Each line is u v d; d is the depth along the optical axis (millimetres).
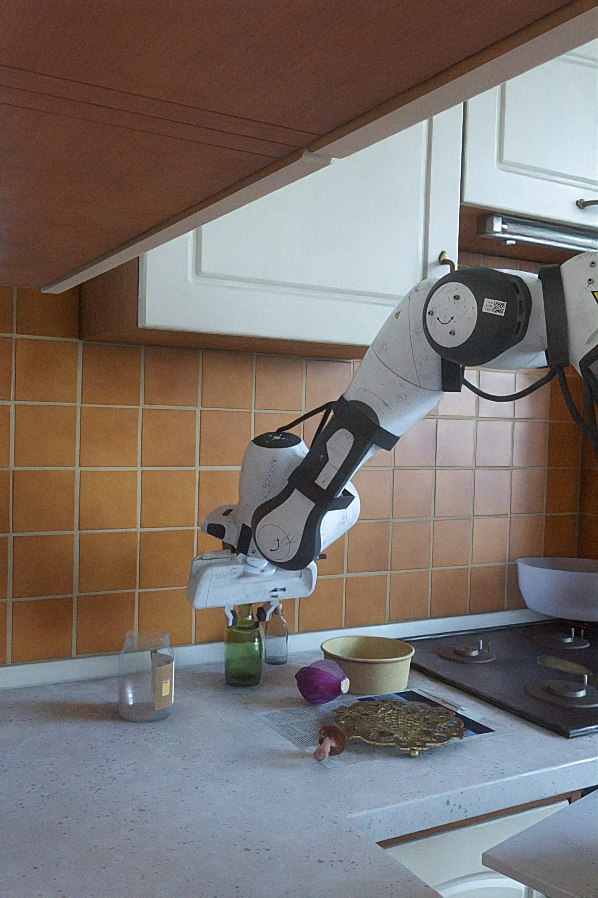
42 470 1313
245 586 1287
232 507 1300
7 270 688
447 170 1287
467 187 1307
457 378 1015
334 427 1043
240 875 781
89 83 293
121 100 308
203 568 1249
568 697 1296
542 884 736
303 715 1207
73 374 1329
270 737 1121
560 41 243
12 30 254
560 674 1429
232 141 350
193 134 342
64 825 865
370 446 1039
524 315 858
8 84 296
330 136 339
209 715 1197
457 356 894
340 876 784
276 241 1153
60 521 1330
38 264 656
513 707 1240
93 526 1356
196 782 976
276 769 1019
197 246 1101
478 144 1313
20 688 1288
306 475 1067
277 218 1152
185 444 1425
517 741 1133
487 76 269
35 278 725
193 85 292
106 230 527
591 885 731
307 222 1175
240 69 277
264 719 1186
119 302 1146
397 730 1121
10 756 1034
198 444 1437
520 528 1802
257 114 318
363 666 1298
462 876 1014
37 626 1321
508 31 245
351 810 918
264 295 1148
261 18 241
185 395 1421
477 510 1742
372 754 1073
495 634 1688
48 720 1158
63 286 746
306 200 1172
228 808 914
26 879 763
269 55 266
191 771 1006
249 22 244
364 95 296
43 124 336
